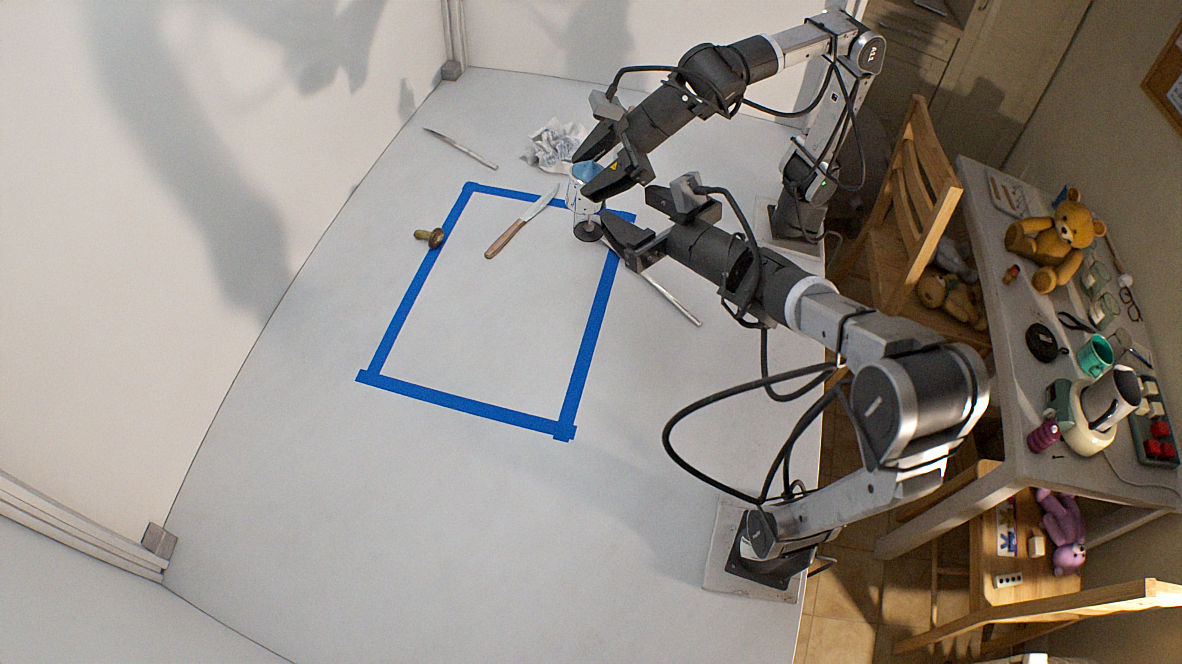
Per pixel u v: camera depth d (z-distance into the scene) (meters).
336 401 0.795
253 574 0.636
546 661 0.611
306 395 0.797
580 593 0.663
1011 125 2.022
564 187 1.065
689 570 0.683
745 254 0.596
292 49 0.729
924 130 1.203
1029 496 1.150
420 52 1.132
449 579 0.663
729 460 0.771
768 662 0.611
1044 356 1.023
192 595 0.604
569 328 0.886
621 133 0.688
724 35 1.093
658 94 0.657
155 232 0.571
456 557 0.681
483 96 1.238
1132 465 0.881
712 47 0.628
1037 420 0.954
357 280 0.923
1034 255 1.207
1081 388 0.911
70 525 0.439
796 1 0.977
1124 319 1.138
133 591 0.449
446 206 1.027
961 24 1.802
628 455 0.772
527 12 1.161
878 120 1.939
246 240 0.765
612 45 1.187
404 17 1.015
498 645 0.619
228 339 0.771
